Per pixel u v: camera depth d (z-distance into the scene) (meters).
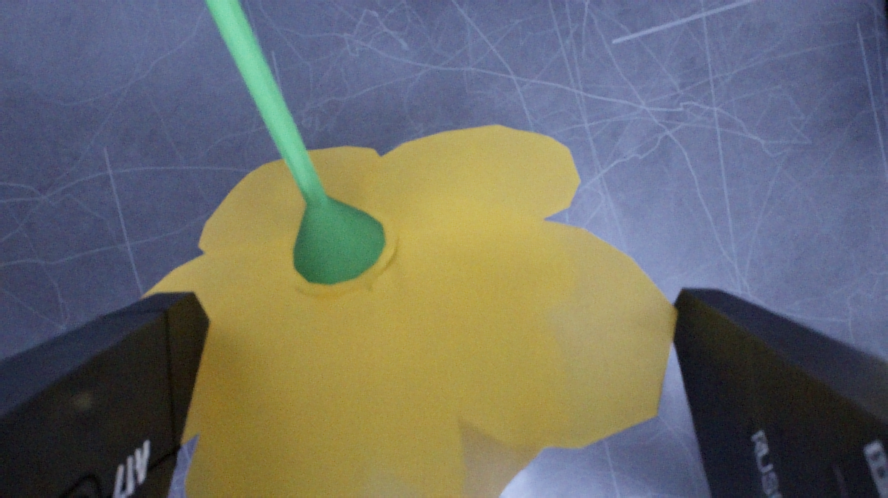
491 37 0.252
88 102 0.247
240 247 0.137
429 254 0.121
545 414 0.104
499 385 0.106
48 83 0.246
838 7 0.258
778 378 0.082
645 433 0.257
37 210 0.247
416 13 0.251
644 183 0.256
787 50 0.257
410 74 0.251
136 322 0.096
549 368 0.108
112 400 0.086
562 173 0.144
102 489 0.083
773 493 0.084
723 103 0.256
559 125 0.254
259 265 0.129
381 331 0.111
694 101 0.256
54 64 0.246
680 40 0.255
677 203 0.256
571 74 0.254
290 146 0.103
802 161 0.258
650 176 0.256
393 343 0.110
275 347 0.114
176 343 0.106
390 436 0.103
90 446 0.080
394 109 0.251
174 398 0.106
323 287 0.116
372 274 0.116
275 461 0.105
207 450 0.109
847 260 0.259
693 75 0.256
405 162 0.150
